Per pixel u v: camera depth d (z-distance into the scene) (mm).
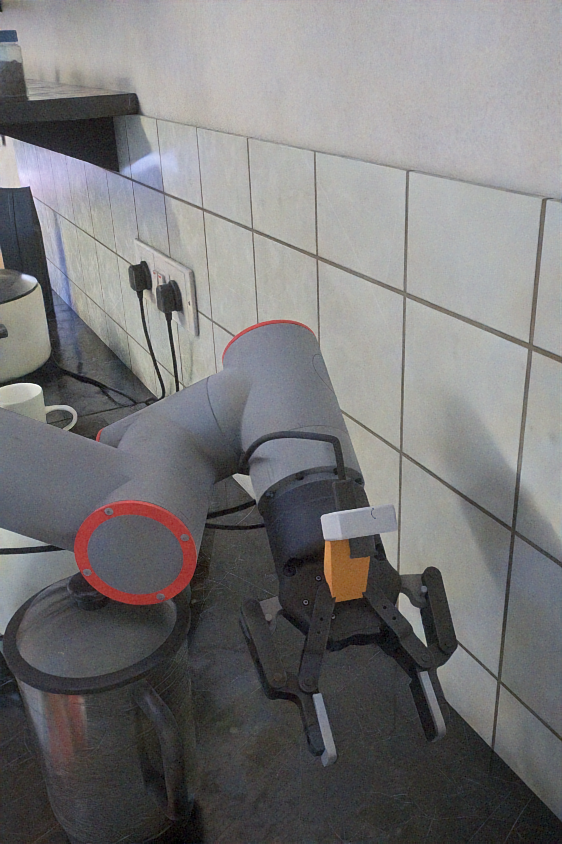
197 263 1112
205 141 990
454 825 657
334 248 770
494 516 642
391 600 532
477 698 726
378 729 749
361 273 737
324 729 478
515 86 529
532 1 501
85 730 562
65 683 544
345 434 588
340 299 782
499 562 650
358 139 706
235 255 988
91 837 615
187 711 621
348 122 714
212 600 930
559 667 613
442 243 622
